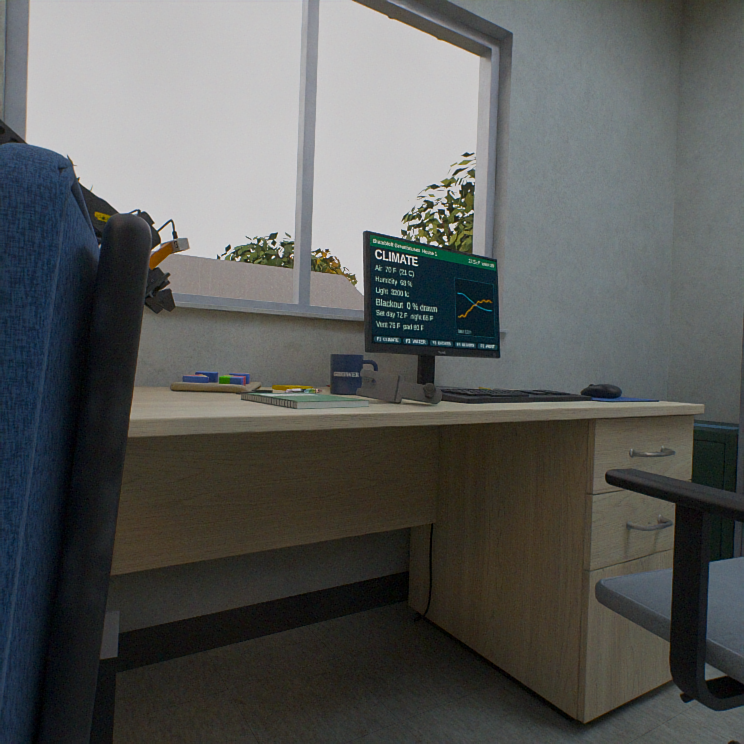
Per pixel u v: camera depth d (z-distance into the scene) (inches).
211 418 28.76
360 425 33.65
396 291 58.47
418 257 60.80
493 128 83.68
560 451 50.22
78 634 7.98
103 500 8.10
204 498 50.58
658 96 102.21
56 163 7.53
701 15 102.46
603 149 93.97
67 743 7.97
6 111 50.97
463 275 65.26
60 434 8.23
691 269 102.92
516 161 82.93
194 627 58.78
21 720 7.87
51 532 8.16
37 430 7.49
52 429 7.93
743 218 95.53
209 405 35.10
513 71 82.09
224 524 51.64
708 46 101.25
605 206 94.68
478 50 83.64
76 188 8.55
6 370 7.05
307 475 56.12
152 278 44.27
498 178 83.66
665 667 54.12
